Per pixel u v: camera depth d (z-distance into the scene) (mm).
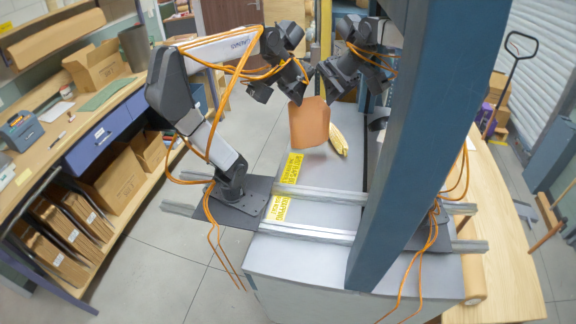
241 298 1231
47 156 814
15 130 793
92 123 1022
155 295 1223
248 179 752
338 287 528
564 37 1145
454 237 587
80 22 1154
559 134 1237
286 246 619
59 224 913
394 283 519
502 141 2094
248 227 625
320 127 796
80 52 1292
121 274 1306
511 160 1873
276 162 2030
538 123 1598
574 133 1073
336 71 616
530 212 1414
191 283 1293
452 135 205
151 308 1160
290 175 806
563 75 1225
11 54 773
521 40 1773
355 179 778
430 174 243
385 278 532
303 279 550
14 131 788
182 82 387
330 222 666
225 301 1217
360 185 758
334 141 870
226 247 1476
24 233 798
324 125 804
